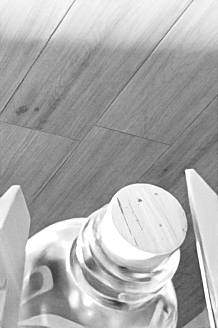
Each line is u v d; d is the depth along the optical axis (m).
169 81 1.976
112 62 1.894
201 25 1.837
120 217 0.145
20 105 1.971
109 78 1.937
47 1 1.716
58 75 1.904
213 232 0.141
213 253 0.137
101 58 1.878
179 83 1.987
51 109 1.999
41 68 1.877
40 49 1.827
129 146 2.165
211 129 2.155
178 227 0.148
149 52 1.884
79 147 2.138
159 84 1.980
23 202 0.166
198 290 2.910
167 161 2.244
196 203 0.149
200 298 2.964
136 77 1.948
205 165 2.285
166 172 2.286
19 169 2.178
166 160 2.240
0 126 2.024
